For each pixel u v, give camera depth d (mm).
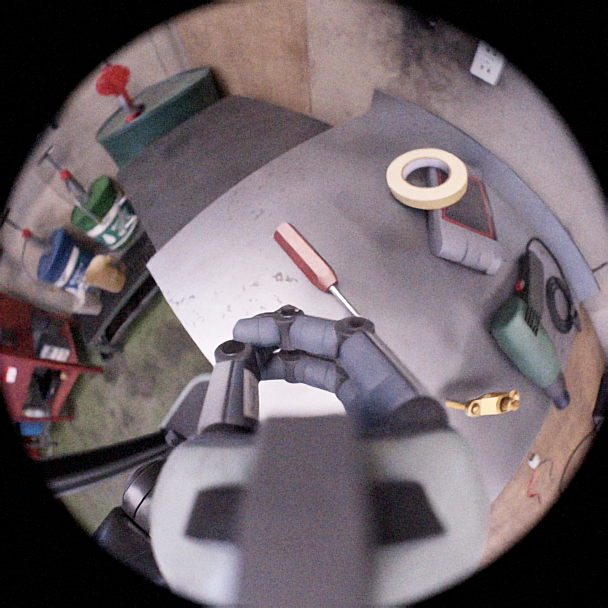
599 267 173
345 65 328
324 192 327
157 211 398
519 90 124
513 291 268
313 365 111
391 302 275
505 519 154
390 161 346
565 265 257
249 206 326
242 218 321
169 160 452
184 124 511
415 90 288
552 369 173
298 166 347
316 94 467
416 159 295
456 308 268
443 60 183
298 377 114
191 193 403
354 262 292
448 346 255
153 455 625
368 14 163
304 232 307
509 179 275
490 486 187
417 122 345
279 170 346
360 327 93
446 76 212
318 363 111
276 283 289
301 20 237
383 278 284
